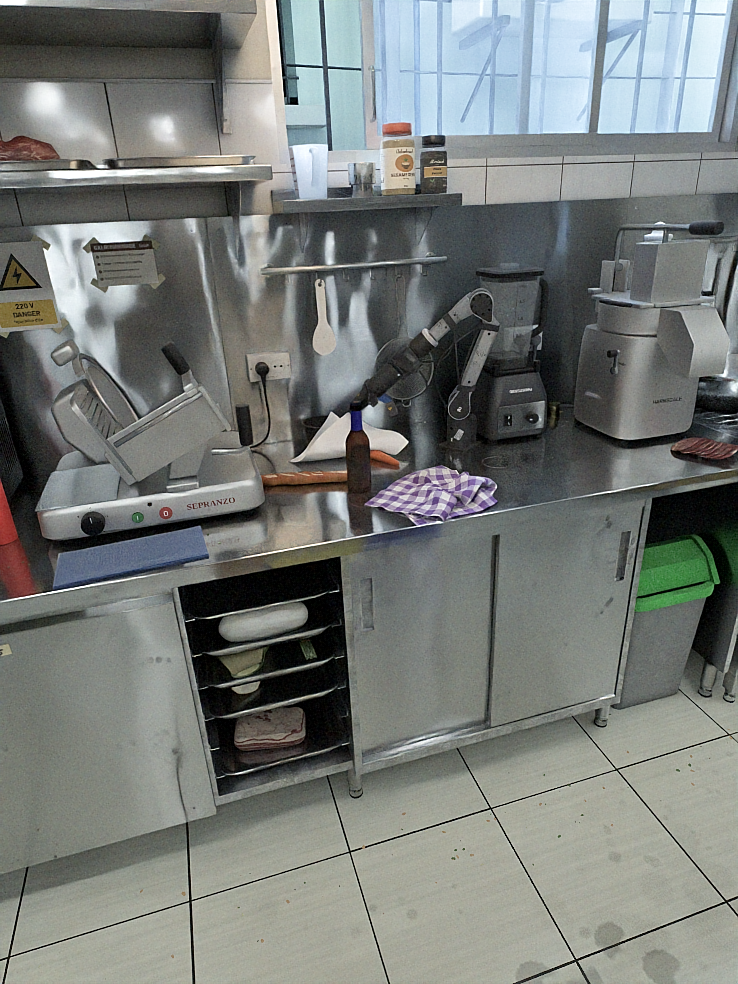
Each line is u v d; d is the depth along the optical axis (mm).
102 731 1382
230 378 1817
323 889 1522
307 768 1657
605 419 1811
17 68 1423
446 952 1381
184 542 1349
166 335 1722
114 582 1224
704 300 1674
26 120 1462
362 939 1413
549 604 1631
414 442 1874
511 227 1886
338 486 1598
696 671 2162
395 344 1922
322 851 1612
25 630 1241
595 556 1613
